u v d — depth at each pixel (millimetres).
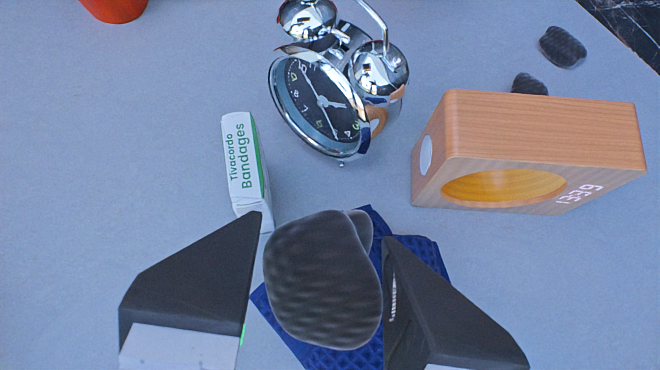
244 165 297
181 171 403
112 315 360
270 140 418
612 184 325
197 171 404
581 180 320
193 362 87
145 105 422
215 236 124
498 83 455
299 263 137
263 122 424
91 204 388
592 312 385
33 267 368
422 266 140
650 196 424
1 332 351
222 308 95
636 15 452
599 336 379
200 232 386
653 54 462
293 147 417
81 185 393
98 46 439
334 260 136
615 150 300
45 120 411
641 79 467
